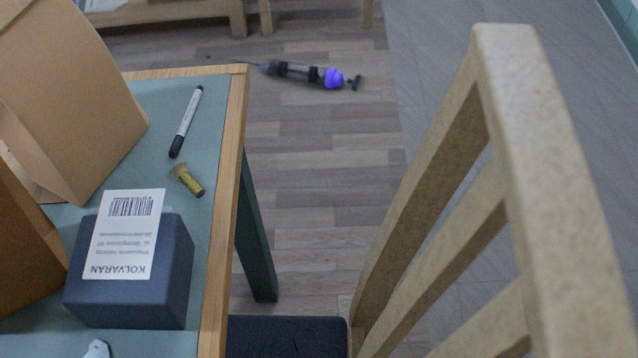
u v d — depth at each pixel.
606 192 1.510
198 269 0.598
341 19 2.068
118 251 0.529
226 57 1.958
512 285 0.295
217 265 0.601
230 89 0.778
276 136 1.704
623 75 1.826
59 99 0.571
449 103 0.437
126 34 2.094
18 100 0.524
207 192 0.664
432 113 1.735
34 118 0.544
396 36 1.989
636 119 1.687
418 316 0.486
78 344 0.545
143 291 0.502
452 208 1.505
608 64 1.865
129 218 0.554
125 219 0.554
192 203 0.655
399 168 1.602
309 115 1.753
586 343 0.231
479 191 0.359
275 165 1.631
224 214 0.643
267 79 1.870
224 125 0.735
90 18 1.969
